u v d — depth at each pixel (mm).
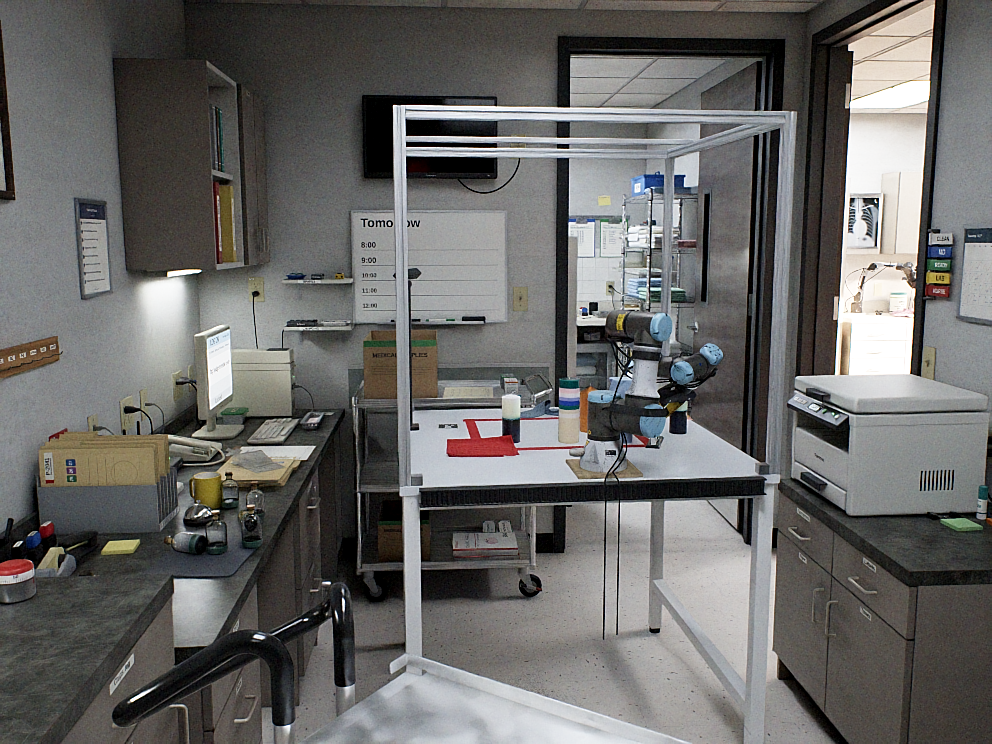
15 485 2281
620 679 3070
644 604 3697
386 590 3720
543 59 3977
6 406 2238
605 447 2347
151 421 3069
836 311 4185
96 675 1278
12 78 2291
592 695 2963
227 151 3471
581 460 2385
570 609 3647
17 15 2323
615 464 2344
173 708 1627
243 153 3496
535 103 4002
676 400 2563
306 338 4081
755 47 4020
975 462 2574
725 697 2951
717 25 4008
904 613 2189
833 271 4051
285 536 2814
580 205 7179
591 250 7221
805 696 2958
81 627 1415
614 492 2284
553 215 4078
